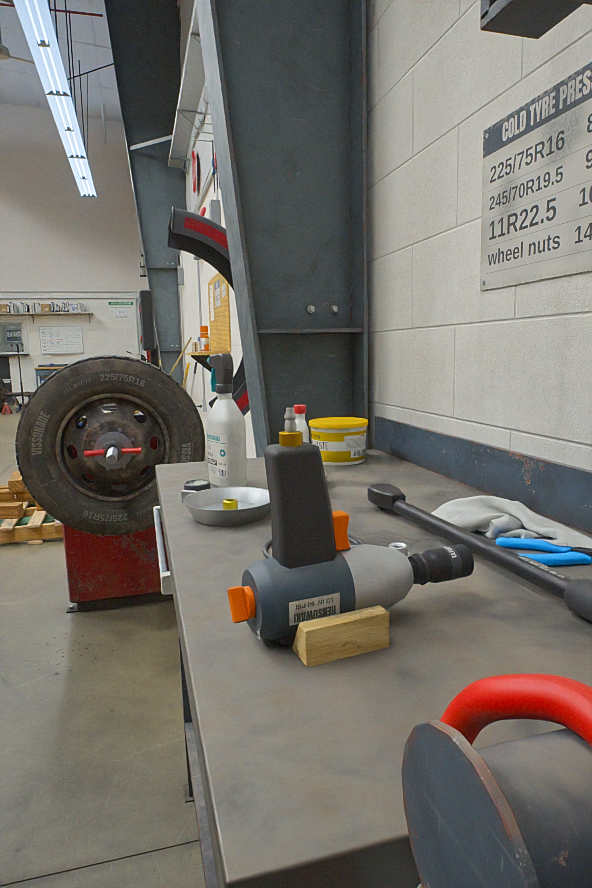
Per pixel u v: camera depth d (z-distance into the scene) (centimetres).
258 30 150.1
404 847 31.6
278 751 38.5
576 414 89.4
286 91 154.3
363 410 164.4
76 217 1407.9
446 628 55.0
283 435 51.1
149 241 794.1
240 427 111.9
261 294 160.6
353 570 53.2
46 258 1403.3
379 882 31.5
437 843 18.7
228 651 51.7
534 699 19.9
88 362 220.3
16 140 1347.8
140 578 264.5
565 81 86.1
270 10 150.1
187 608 60.6
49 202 1386.7
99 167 1405.1
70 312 1410.6
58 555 336.3
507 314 104.5
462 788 16.9
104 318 1462.0
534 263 95.9
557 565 70.0
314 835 31.6
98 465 224.6
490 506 86.2
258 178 155.7
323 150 159.4
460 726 23.3
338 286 166.3
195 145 659.1
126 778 157.1
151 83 764.9
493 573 68.1
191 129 645.2
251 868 29.6
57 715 185.5
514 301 102.3
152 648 227.4
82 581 257.5
